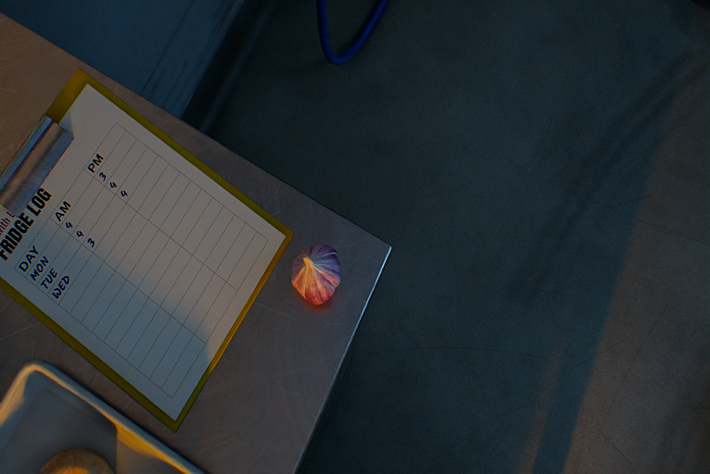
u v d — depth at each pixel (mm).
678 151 1777
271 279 731
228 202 744
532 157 1754
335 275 696
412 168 1732
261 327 718
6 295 714
